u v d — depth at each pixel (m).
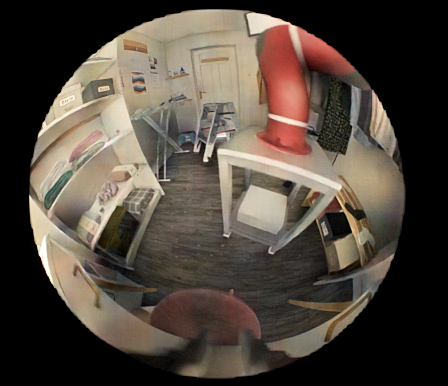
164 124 1.520
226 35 0.471
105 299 0.074
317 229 0.706
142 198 0.893
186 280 0.585
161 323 0.139
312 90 0.401
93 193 0.564
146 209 0.914
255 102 1.497
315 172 0.201
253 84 1.238
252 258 0.663
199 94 1.537
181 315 0.169
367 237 0.195
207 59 0.958
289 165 0.224
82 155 0.298
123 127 0.578
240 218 0.608
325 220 0.538
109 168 0.724
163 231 0.854
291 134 0.245
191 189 1.172
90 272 0.237
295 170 0.222
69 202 0.320
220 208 0.979
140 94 0.810
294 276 0.510
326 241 0.497
